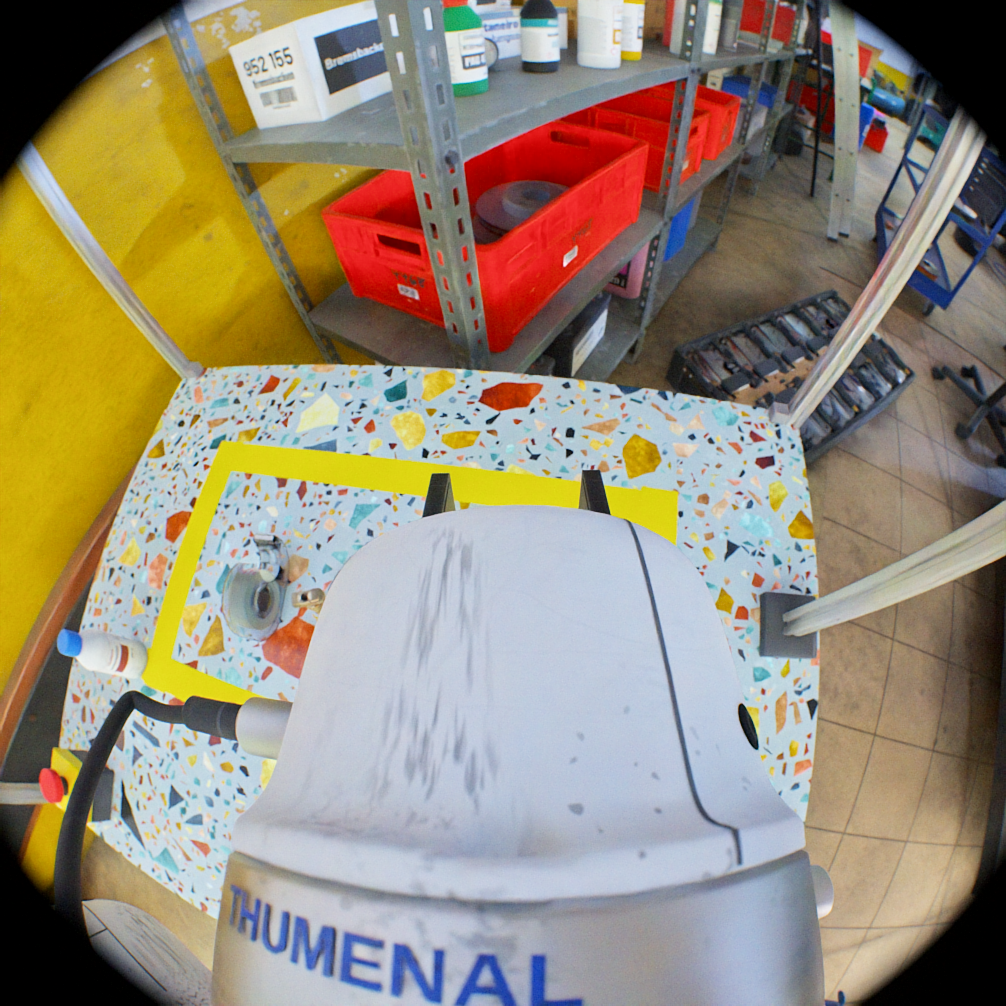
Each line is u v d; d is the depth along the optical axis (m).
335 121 0.402
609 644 0.050
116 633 0.382
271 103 0.403
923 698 0.896
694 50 0.510
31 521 0.490
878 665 0.963
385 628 0.055
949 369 1.282
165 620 0.388
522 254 0.621
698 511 0.406
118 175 0.357
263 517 0.432
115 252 0.433
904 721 0.880
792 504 0.403
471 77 0.370
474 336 0.562
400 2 0.180
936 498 1.154
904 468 1.211
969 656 0.914
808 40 1.215
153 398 0.645
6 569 0.457
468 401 0.473
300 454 0.460
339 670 0.053
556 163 0.882
